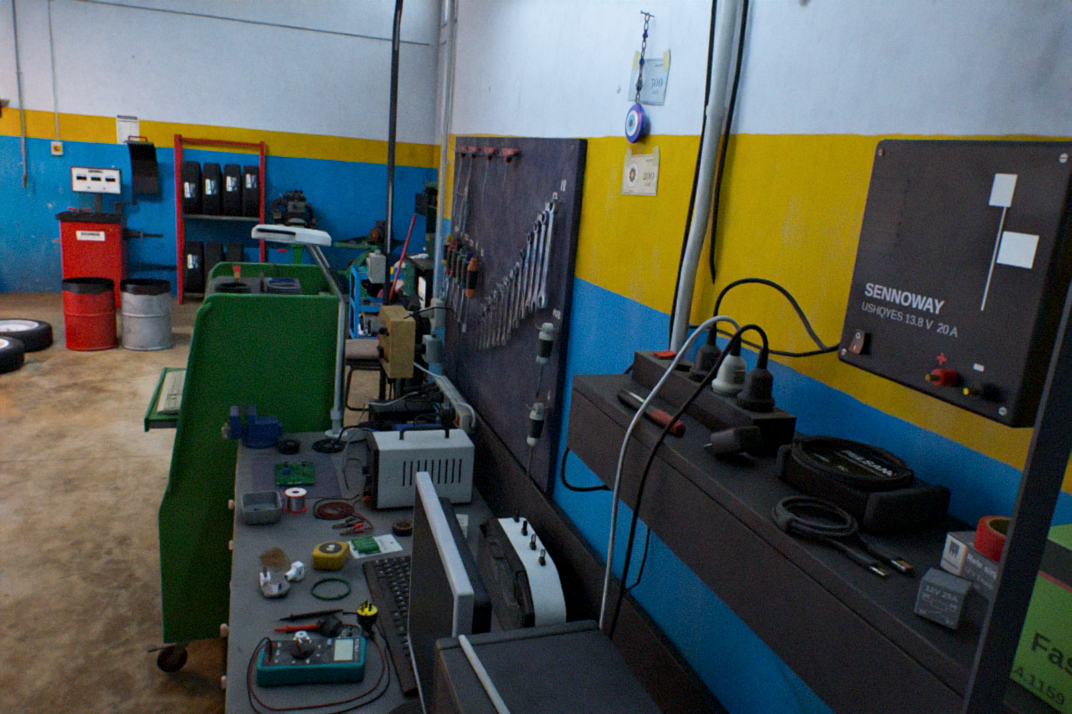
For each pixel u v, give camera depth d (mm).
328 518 1937
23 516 3666
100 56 7949
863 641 567
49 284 8333
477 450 2176
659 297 1241
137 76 8099
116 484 4072
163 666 2680
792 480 750
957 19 712
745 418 834
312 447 2365
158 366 6128
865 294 726
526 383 1794
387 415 2393
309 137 8788
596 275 1469
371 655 1435
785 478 760
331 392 2596
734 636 1050
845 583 584
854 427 838
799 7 919
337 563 1703
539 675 776
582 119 1528
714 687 1096
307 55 8564
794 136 929
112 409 5128
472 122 2296
